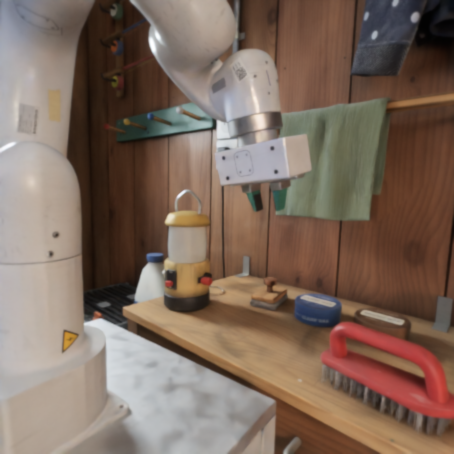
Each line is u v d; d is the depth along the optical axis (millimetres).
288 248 853
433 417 334
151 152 1226
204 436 311
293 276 850
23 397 257
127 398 363
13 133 363
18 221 268
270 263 896
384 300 701
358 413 368
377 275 707
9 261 273
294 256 843
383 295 702
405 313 675
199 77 442
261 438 349
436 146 616
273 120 416
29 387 262
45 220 278
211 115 472
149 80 1201
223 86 419
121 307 1085
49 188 276
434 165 621
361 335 394
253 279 901
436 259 630
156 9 340
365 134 614
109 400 352
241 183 482
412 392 352
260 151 418
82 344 325
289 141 398
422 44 613
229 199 979
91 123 1530
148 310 655
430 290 641
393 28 545
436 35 595
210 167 1022
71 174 299
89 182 1571
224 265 930
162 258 943
